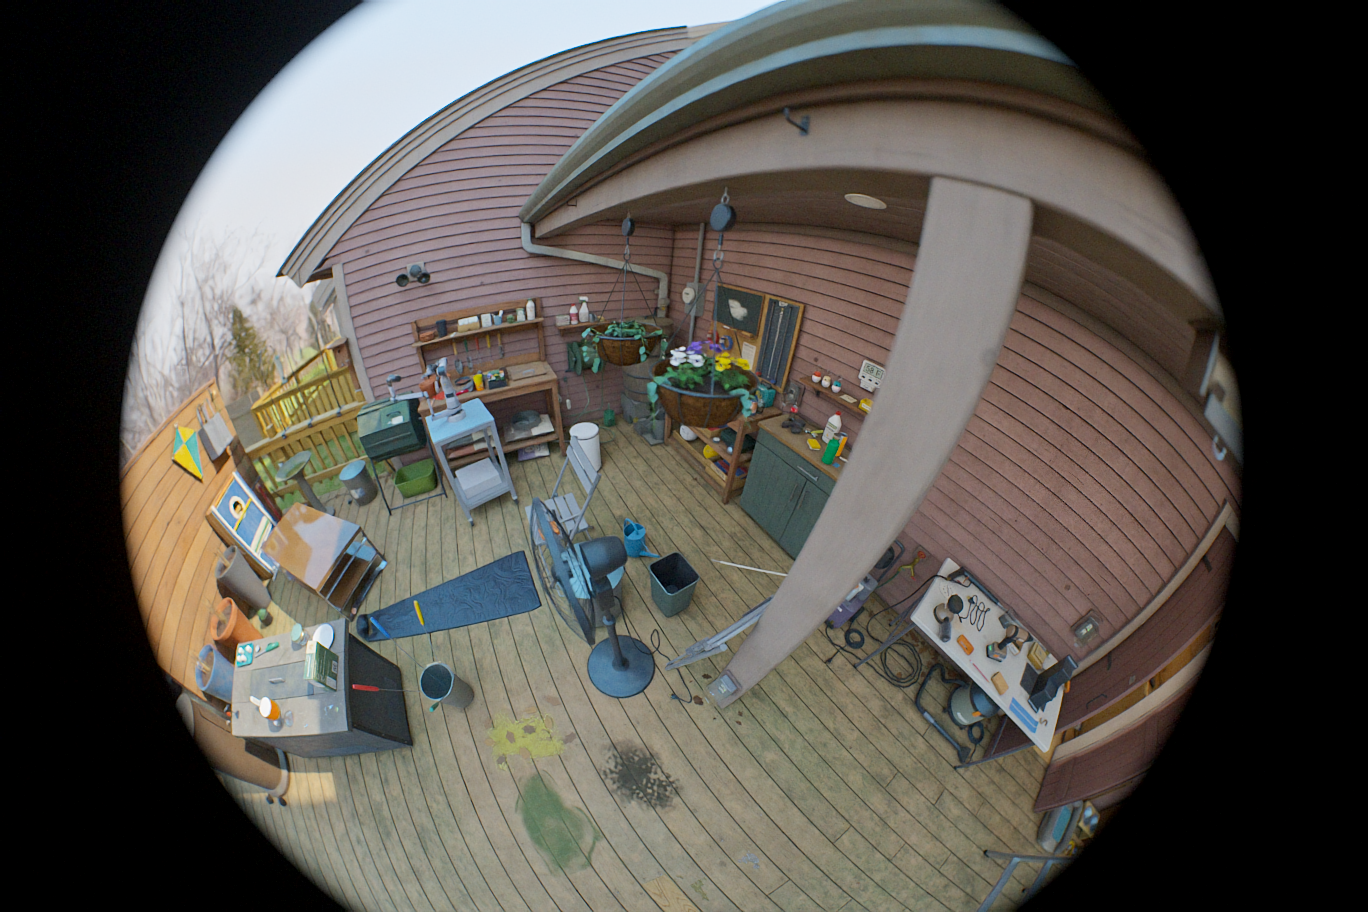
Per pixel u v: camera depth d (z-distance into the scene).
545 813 0.812
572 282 2.692
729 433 2.655
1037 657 0.760
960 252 0.237
